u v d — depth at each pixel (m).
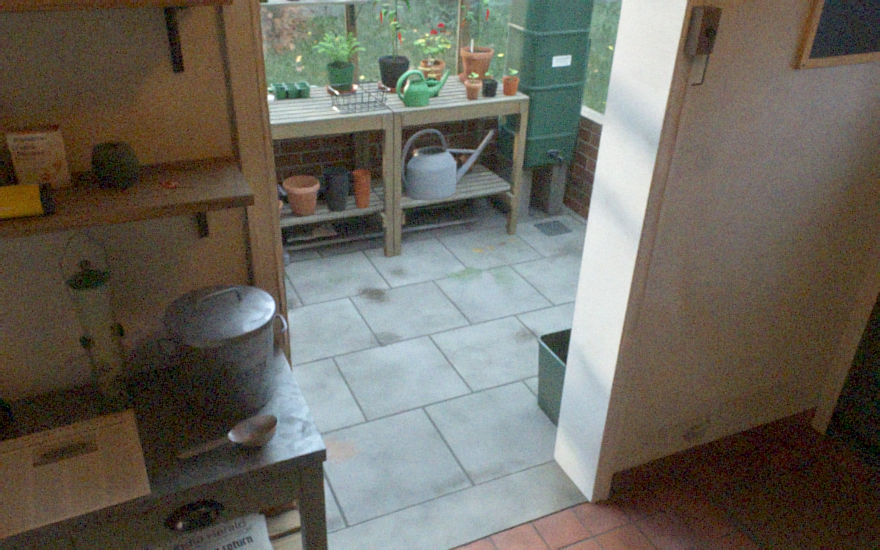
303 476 1.357
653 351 2.197
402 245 4.027
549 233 4.201
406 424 2.724
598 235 2.093
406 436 2.667
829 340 2.569
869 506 2.436
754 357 2.429
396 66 3.720
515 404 2.844
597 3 12.314
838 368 2.633
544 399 2.768
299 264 3.801
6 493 1.212
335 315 3.375
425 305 3.474
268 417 1.330
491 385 2.944
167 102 1.294
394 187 3.705
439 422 2.738
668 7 1.693
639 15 1.784
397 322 3.336
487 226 4.275
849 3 1.850
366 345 3.169
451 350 3.151
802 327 2.462
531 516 2.353
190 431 1.352
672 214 1.955
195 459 1.290
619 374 2.162
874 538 2.320
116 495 1.214
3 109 1.197
